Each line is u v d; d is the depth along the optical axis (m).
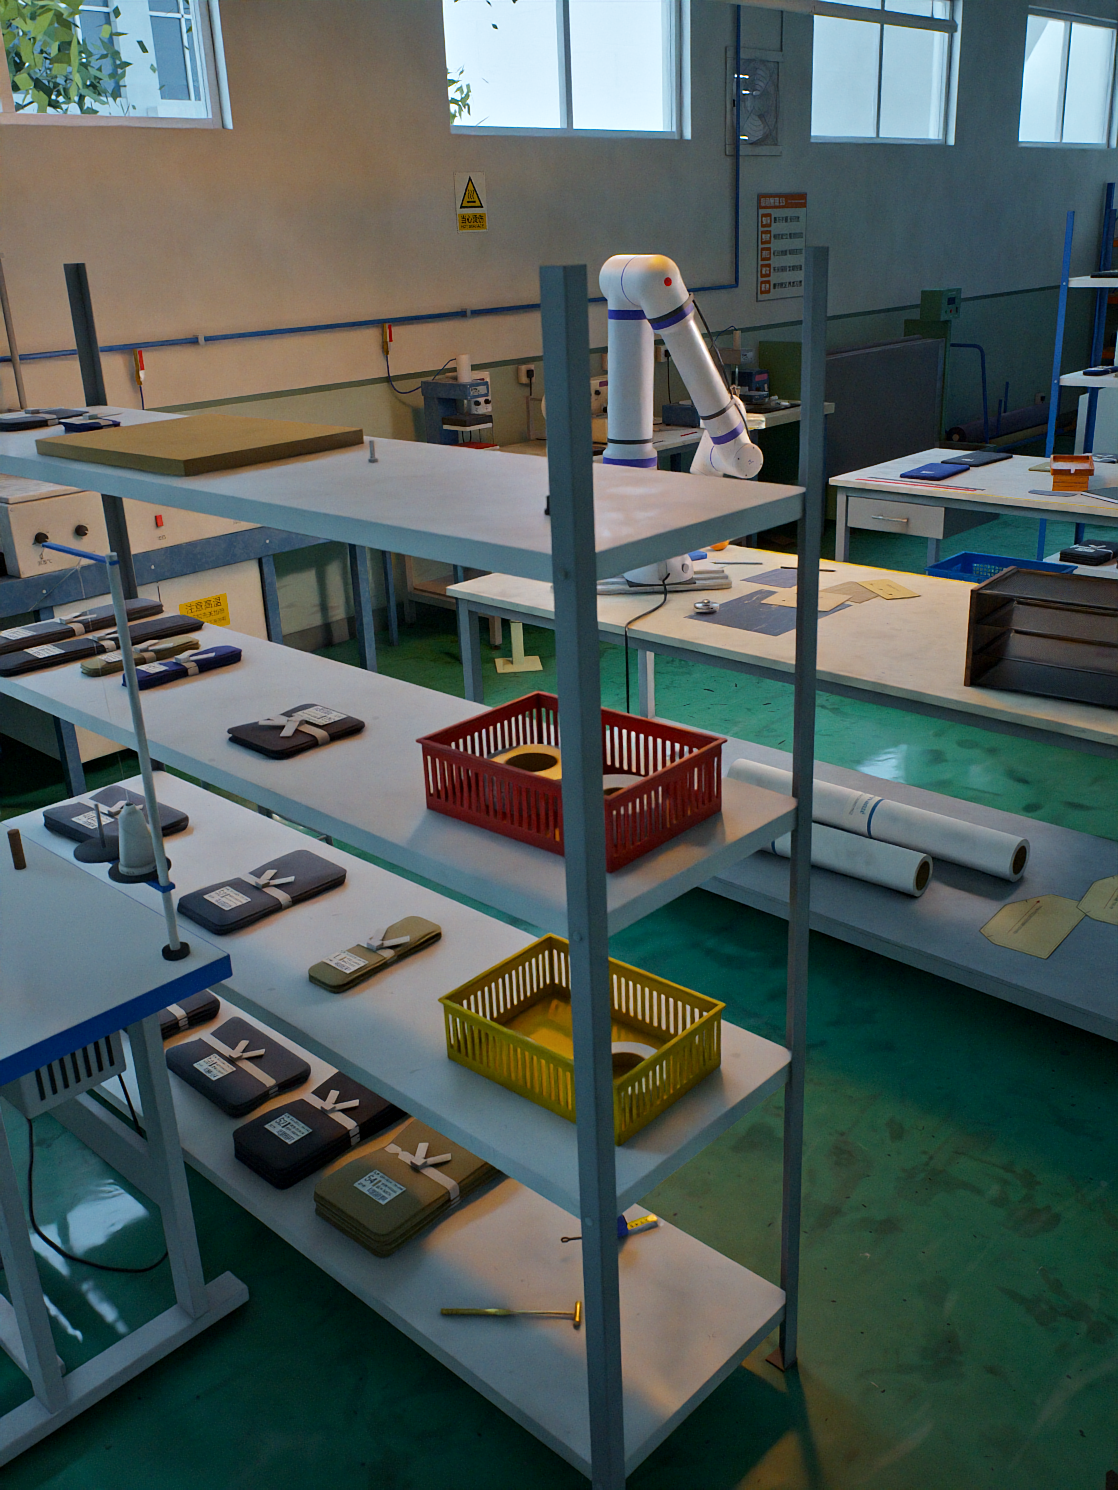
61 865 2.486
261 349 5.766
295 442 2.184
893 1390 2.229
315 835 4.374
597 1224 1.763
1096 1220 2.582
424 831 1.875
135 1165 2.359
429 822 1.902
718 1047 2.037
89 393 2.968
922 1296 2.419
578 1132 1.733
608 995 1.661
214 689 2.500
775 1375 2.267
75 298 2.899
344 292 6.011
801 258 8.440
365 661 5.495
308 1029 2.193
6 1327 2.336
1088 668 2.815
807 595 1.793
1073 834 3.709
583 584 1.459
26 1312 2.111
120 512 3.069
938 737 4.968
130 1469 2.143
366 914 2.555
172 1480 2.121
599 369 7.328
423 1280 2.313
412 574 6.532
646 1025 2.137
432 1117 1.984
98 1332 2.415
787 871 3.568
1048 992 2.972
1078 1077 3.006
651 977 2.096
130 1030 2.189
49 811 2.993
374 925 2.513
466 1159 2.531
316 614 6.291
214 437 2.251
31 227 4.948
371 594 6.506
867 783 4.095
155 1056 2.180
